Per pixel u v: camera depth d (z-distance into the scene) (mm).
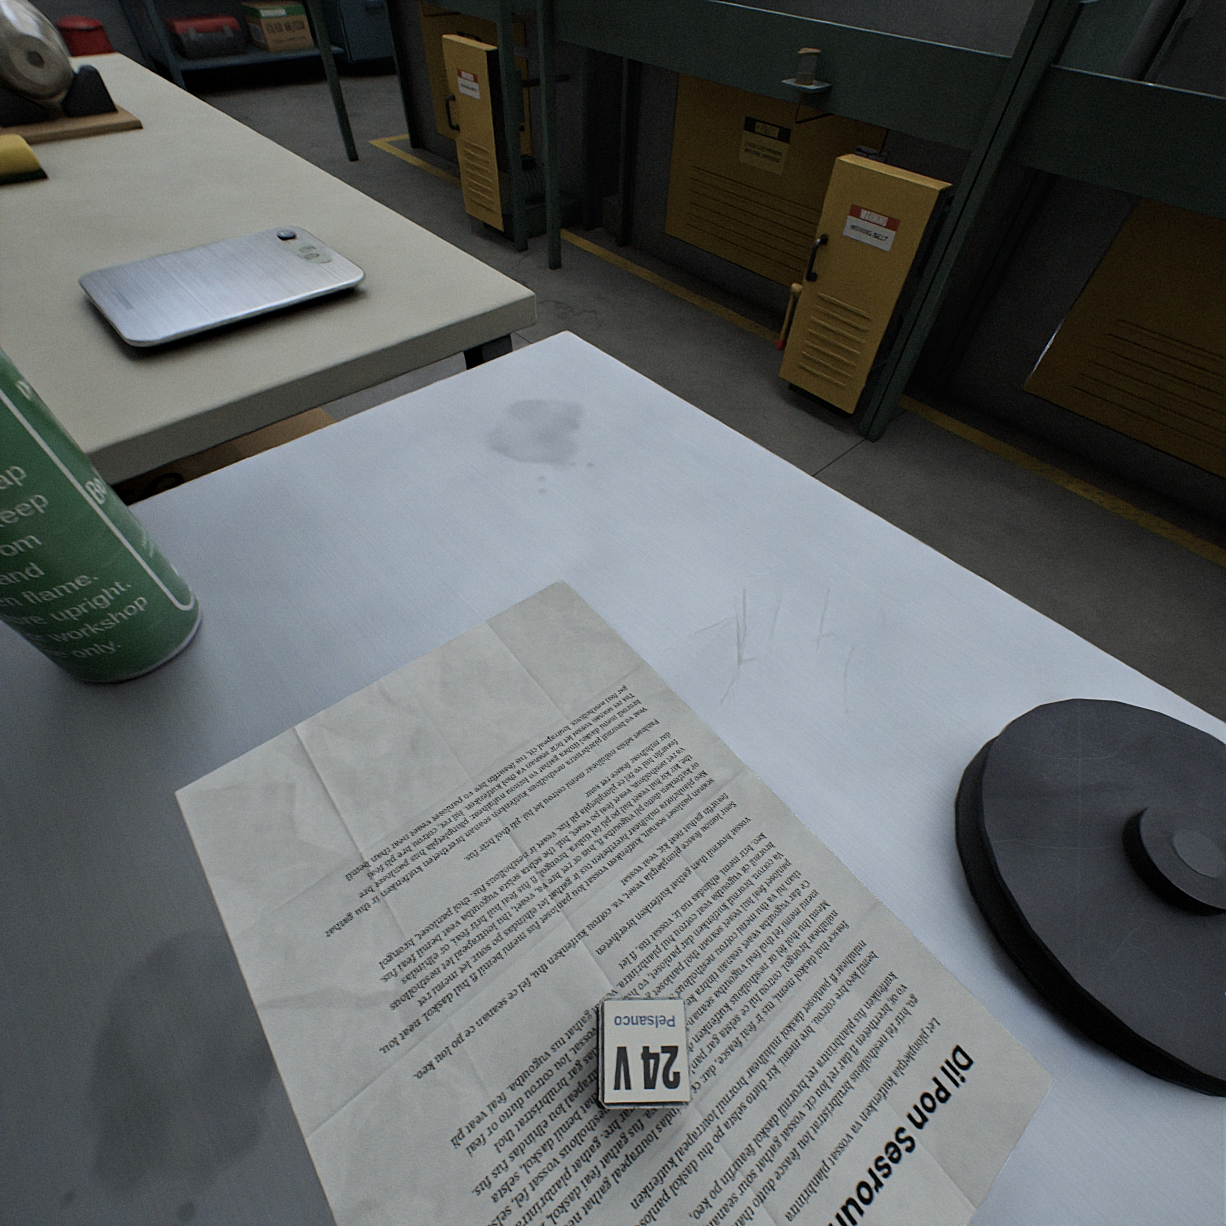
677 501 399
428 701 298
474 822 262
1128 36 1363
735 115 2136
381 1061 210
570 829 262
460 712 295
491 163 2466
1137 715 279
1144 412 1719
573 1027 218
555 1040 215
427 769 277
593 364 502
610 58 2482
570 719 295
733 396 2036
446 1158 195
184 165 825
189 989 222
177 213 721
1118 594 1530
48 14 3751
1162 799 254
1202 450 1668
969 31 1906
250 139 905
